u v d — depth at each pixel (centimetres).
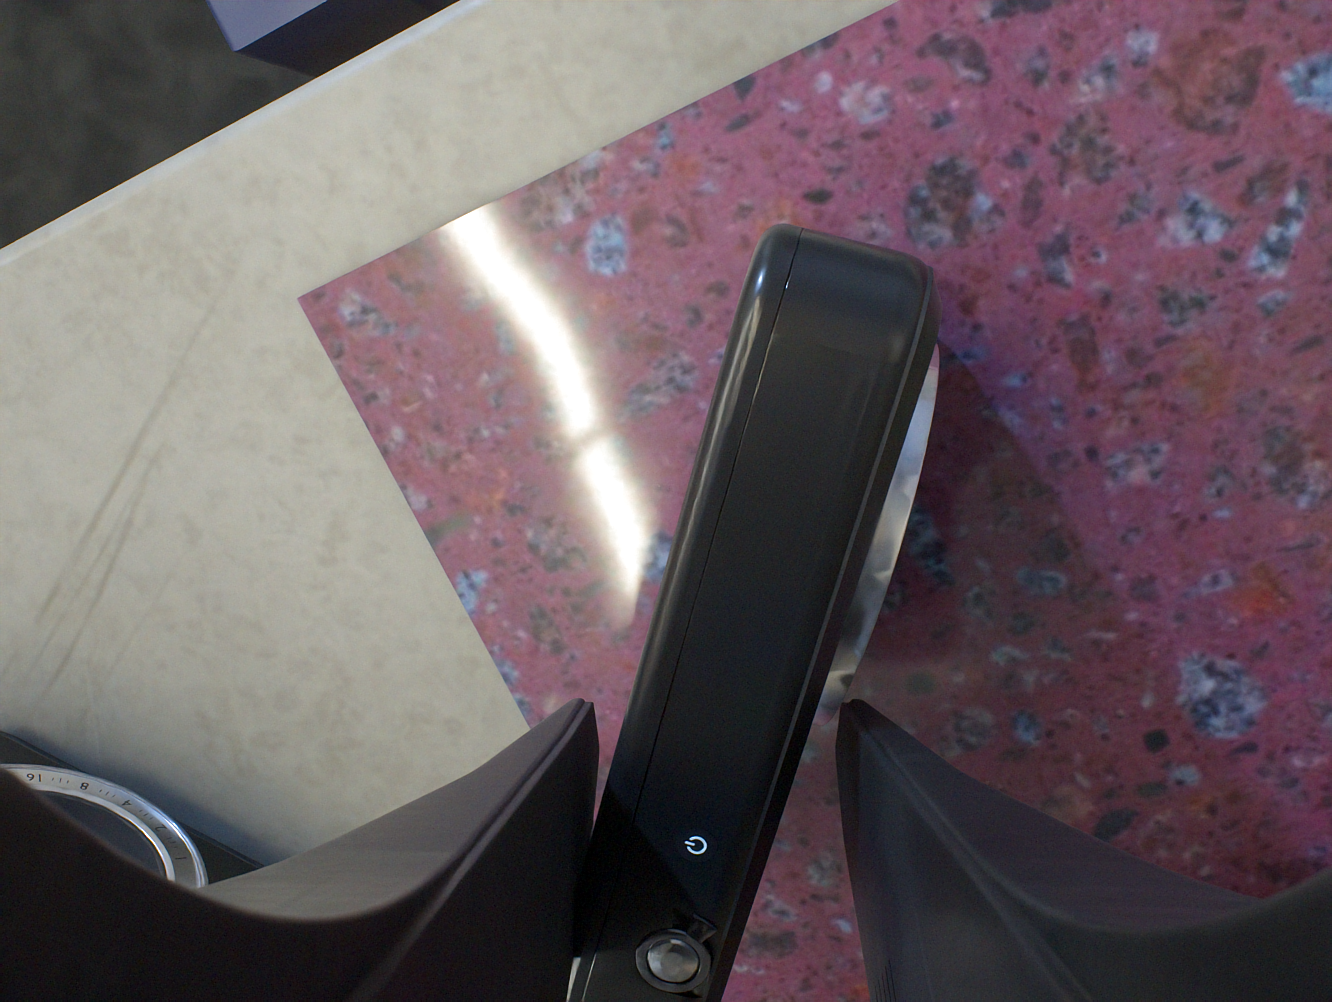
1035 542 17.2
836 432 10.8
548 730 12.1
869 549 11.7
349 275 17.6
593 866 12.4
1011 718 18.0
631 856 12.2
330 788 20.1
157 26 103.3
